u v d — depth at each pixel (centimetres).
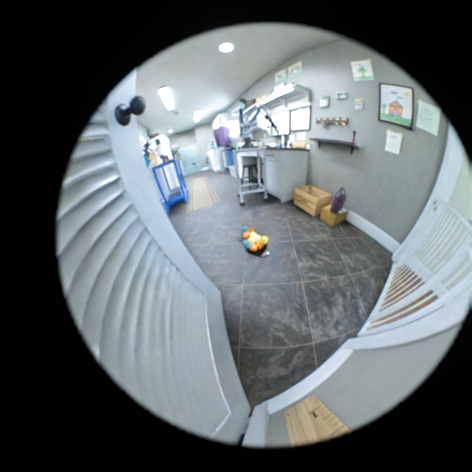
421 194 45.8
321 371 30.0
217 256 95.5
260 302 67.3
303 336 50.0
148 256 19.6
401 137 39.6
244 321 57.9
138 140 12.7
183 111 175.2
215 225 129.4
